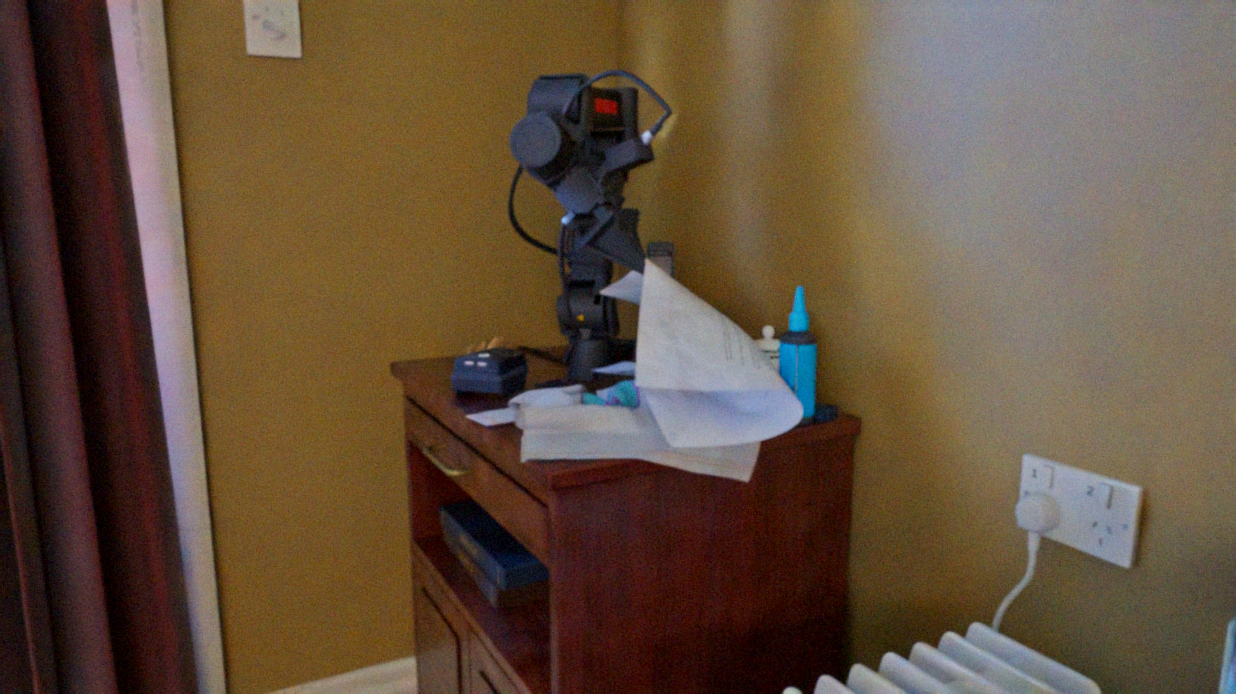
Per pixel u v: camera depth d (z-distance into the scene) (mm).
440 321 1444
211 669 1338
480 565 1223
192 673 1290
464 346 1472
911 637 1029
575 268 1223
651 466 895
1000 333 883
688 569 959
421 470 1392
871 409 1054
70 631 1163
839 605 1084
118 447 1169
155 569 1207
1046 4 807
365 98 1330
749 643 1021
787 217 1160
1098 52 768
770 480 996
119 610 1224
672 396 991
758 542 1002
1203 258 707
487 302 1479
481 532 1269
